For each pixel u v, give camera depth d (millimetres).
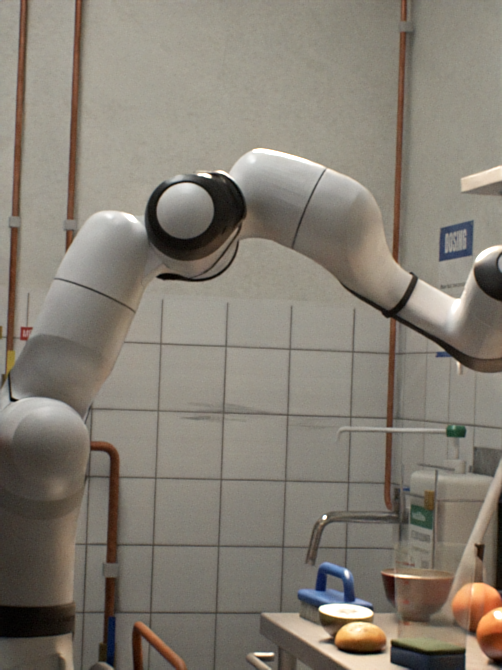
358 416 3730
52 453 1858
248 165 1980
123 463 3605
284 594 3683
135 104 3626
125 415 3608
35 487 1880
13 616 1915
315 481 3704
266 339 3684
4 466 1892
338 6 3738
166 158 3640
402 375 3717
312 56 3721
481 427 3225
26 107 3571
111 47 3617
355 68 3744
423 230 3619
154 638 1480
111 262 1962
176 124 3647
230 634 3653
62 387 1999
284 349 3693
